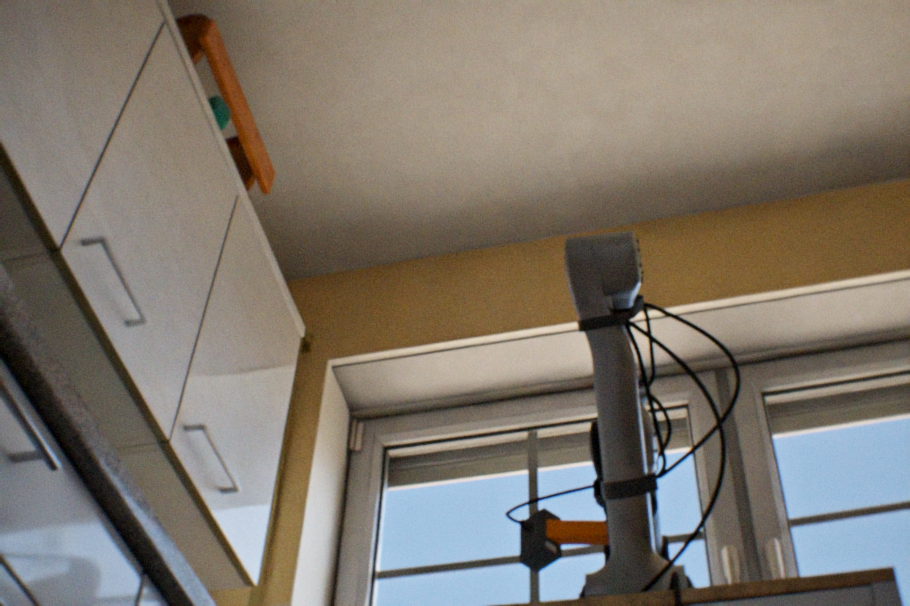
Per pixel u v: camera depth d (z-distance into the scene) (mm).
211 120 2244
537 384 2846
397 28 2609
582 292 1224
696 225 2876
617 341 1220
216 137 2265
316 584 2474
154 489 1939
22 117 1548
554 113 2743
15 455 935
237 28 2617
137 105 1926
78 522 1026
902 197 2773
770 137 2763
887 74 2633
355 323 2904
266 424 2301
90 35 1785
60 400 993
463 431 2833
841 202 2812
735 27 2575
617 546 1214
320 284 3051
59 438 1017
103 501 1073
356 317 2920
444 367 2818
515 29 2601
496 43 2626
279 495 2539
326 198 2926
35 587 938
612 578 1207
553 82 2688
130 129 1887
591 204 2913
